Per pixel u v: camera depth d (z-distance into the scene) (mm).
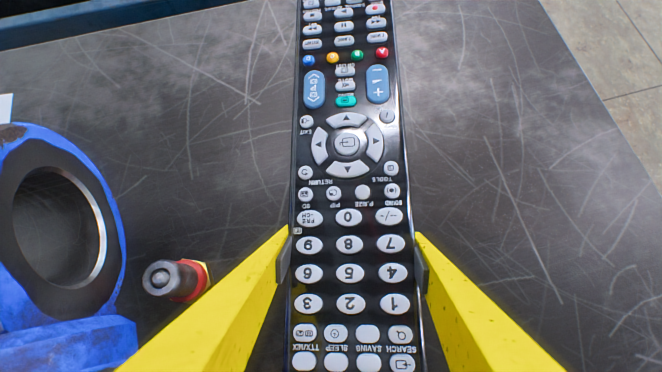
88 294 114
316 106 143
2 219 89
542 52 216
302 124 140
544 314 166
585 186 188
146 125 198
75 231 131
